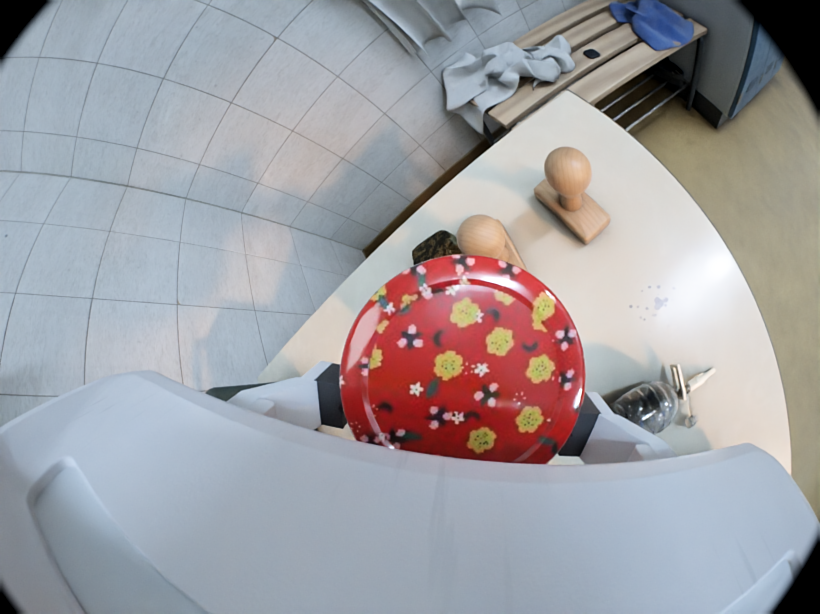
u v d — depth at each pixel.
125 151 0.359
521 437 0.064
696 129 0.381
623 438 0.054
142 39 0.156
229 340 0.524
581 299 0.174
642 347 0.143
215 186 0.625
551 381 0.064
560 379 0.063
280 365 0.419
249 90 0.433
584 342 0.172
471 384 0.069
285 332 0.658
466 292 0.069
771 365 0.059
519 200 0.204
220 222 0.668
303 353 0.378
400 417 0.071
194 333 0.465
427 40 0.447
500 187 0.214
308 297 0.794
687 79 0.273
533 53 0.377
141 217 0.455
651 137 0.529
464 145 0.879
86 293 0.291
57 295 0.232
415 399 0.071
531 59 0.384
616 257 0.156
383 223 1.130
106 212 0.369
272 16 0.282
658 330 0.135
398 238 0.282
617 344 0.156
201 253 0.569
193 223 0.586
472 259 0.068
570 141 0.170
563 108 0.169
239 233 0.708
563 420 0.061
